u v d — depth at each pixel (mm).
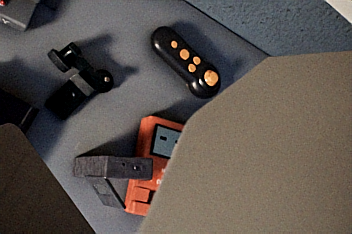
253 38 626
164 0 551
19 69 428
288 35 590
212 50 589
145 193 457
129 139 492
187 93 552
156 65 529
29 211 77
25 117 396
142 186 457
